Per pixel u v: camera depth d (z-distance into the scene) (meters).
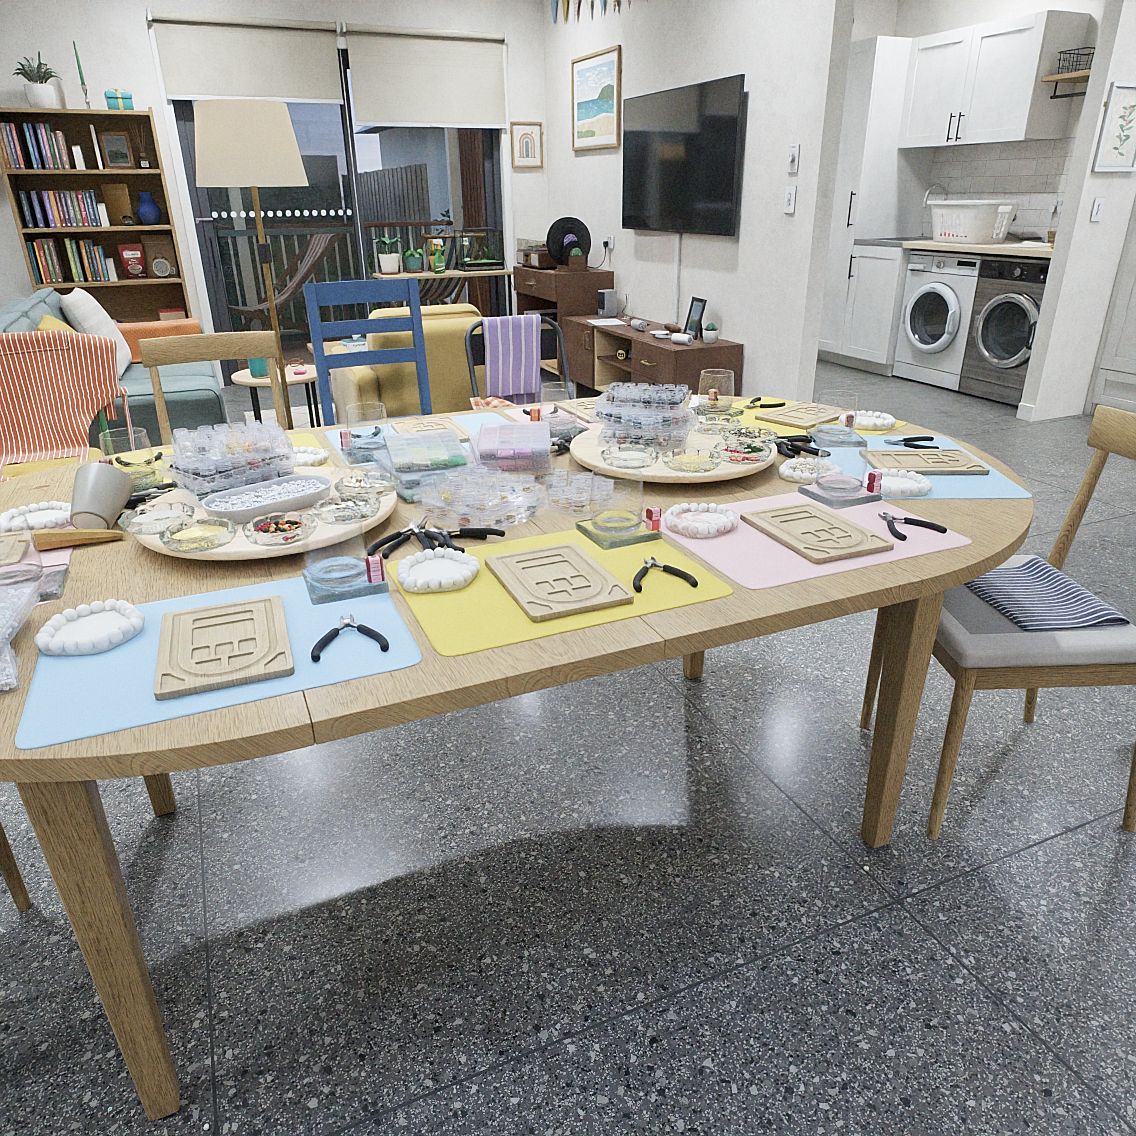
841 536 1.239
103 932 1.063
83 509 1.262
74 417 2.720
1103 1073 1.275
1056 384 4.804
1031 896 1.595
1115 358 4.731
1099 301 4.692
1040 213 5.380
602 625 1.015
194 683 0.882
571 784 1.911
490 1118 1.223
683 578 1.126
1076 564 2.998
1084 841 1.728
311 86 5.433
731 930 1.529
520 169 6.187
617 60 5.020
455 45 5.685
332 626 1.017
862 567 1.162
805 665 2.380
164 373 4.151
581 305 5.472
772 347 4.189
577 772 1.951
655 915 1.563
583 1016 1.372
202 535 1.179
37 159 4.811
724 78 4.061
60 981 1.444
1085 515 3.445
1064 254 4.483
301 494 1.281
